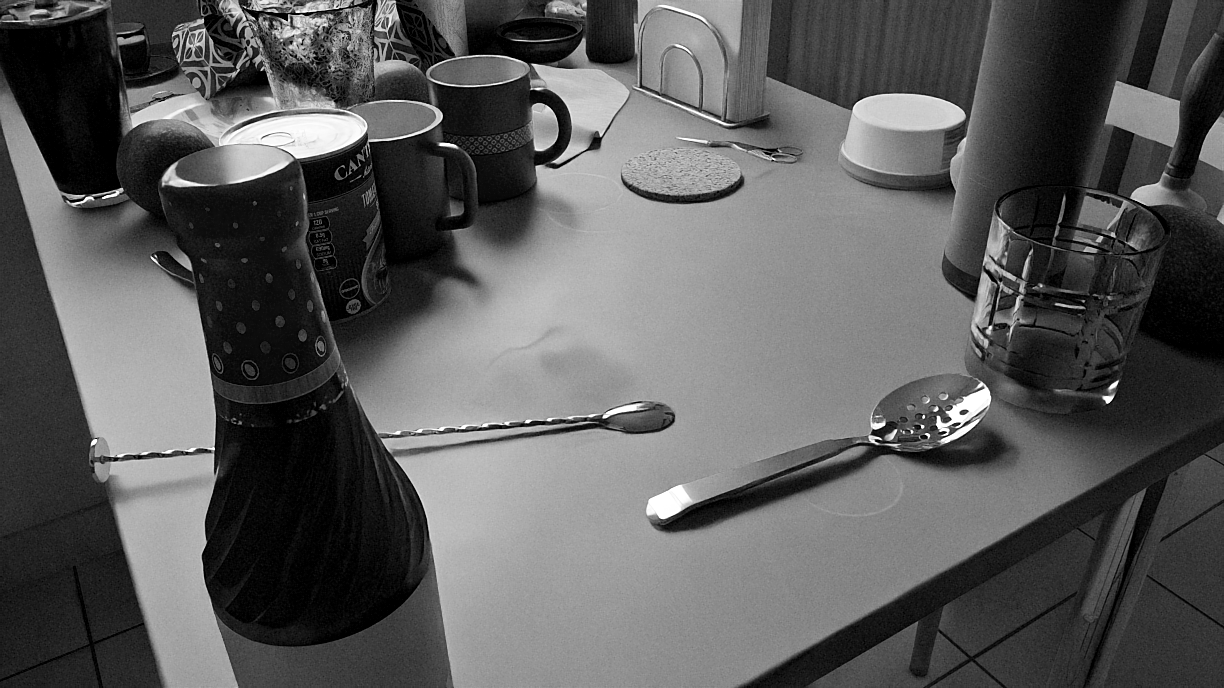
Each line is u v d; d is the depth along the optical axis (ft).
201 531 1.549
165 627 1.387
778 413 1.785
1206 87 1.952
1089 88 1.839
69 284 2.230
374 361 1.947
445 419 1.784
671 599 1.417
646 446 1.711
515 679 1.304
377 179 2.170
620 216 2.487
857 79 5.754
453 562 1.484
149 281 2.236
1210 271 1.823
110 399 1.852
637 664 1.321
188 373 1.922
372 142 2.122
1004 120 1.915
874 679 4.215
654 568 1.468
